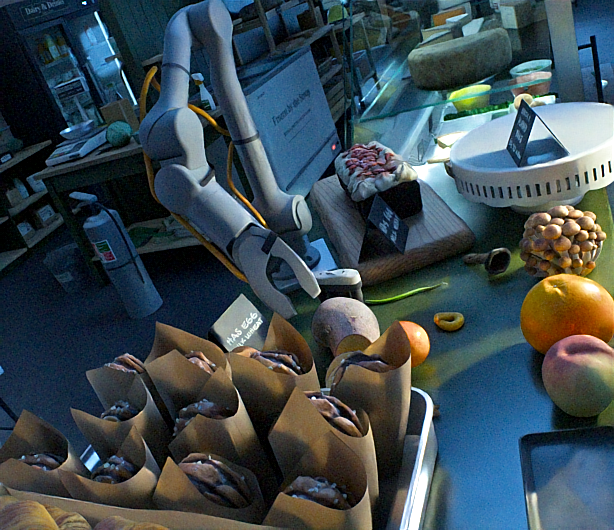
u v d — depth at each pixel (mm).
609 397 584
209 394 616
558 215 797
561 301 654
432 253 984
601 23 5756
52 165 3666
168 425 721
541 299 671
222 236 819
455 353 777
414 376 765
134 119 3712
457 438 651
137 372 708
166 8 3949
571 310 648
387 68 7152
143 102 845
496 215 1067
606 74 2392
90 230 3132
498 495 570
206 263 3738
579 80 1252
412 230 1038
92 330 3440
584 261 792
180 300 3394
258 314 962
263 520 498
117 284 3285
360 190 1058
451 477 608
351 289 918
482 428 651
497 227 1028
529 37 2692
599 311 647
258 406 623
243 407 574
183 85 844
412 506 515
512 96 2456
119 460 555
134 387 638
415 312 889
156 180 832
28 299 4278
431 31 1834
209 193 823
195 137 825
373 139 4830
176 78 839
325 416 515
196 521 383
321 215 1290
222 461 533
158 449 619
